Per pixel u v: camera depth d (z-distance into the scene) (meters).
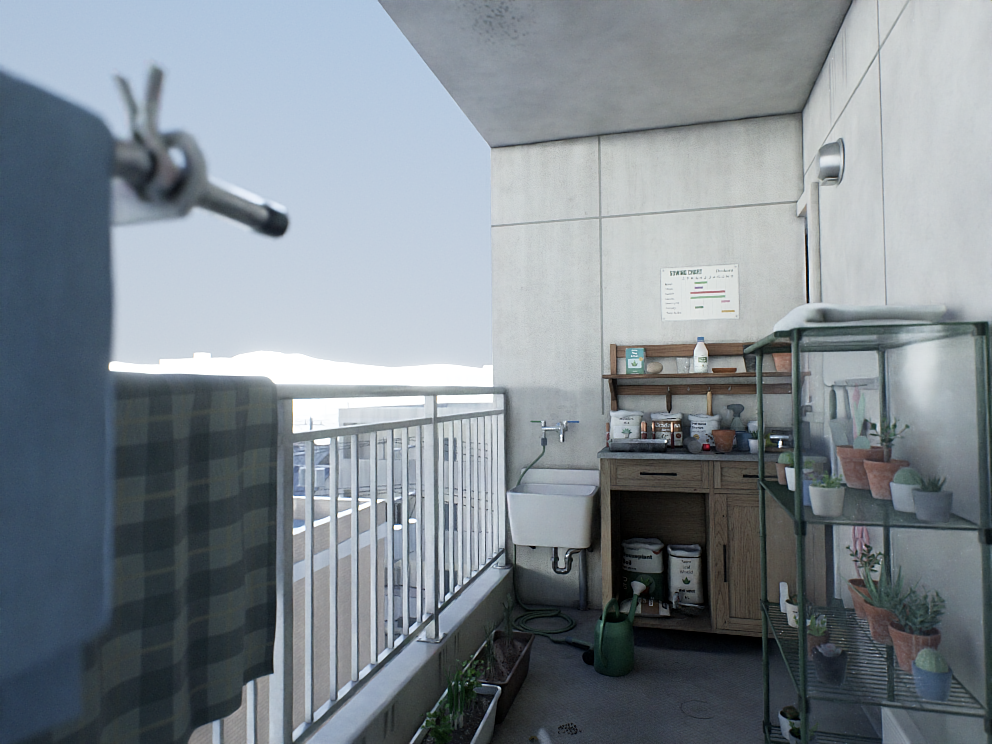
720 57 2.567
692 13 2.265
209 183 0.540
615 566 3.153
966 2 1.353
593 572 3.283
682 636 2.896
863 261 2.124
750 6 2.226
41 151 0.385
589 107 3.009
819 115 2.719
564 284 3.366
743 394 3.115
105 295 0.431
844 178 2.341
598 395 3.302
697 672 2.526
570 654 2.709
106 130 0.434
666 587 3.170
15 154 0.371
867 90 2.047
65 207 0.398
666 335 3.220
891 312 1.418
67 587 0.392
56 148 0.394
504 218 3.465
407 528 2.176
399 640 2.118
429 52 2.509
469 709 1.996
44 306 0.382
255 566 1.376
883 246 1.918
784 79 2.754
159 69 0.493
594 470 3.272
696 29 2.365
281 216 0.635
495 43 2.448
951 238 1.447
